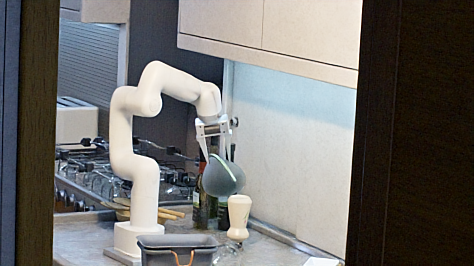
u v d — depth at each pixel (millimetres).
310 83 3848
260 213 4178
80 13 4943
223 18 3916
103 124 5287
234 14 3855
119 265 3620
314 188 3849
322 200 3813
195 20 4077
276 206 4088
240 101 4266
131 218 3679
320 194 3821
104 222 4131
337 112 3727
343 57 3357
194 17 4082
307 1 3499
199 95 3738
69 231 3984
